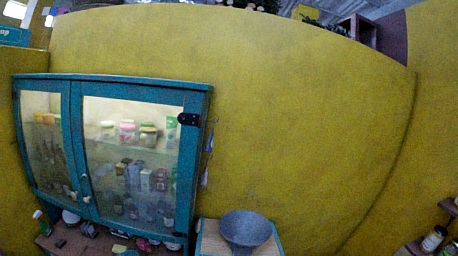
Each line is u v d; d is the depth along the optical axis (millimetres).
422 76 661
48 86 449
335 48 683
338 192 881
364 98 744
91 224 835
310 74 715
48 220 665
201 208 877
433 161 547
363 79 719
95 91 464
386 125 784
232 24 658
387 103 751
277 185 848
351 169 844
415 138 714
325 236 992
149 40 665
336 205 909
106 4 730
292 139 788
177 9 633
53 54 645
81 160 522
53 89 454
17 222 408
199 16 646
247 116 757
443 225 331
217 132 772
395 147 823
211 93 731
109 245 725
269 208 887
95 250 640
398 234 603
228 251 648
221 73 711
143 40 664
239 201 868
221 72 710
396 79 716
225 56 694
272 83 724
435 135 562
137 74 702
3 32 917
